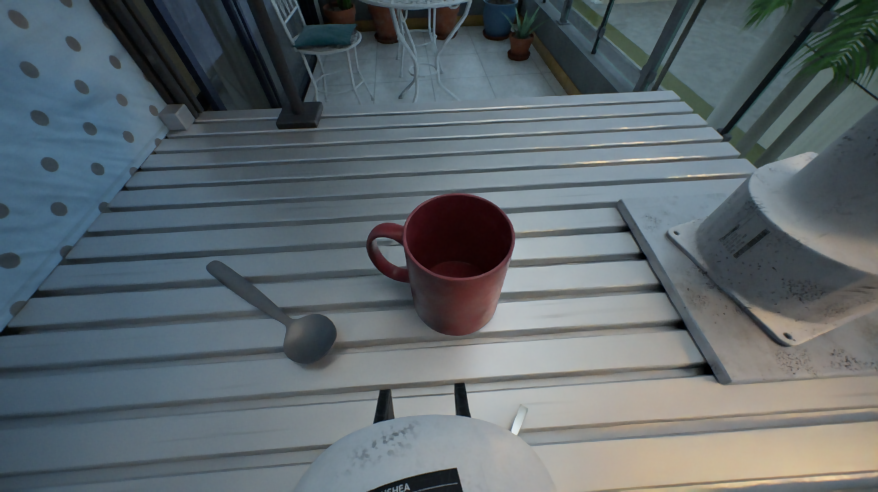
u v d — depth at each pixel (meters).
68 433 0.232
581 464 0.216
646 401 0.240
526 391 0.245
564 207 0.374
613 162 0.421
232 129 0.477
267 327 0.280
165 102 0.471
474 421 0.087
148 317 0.289
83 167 0.355
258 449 0.224
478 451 0.076
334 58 2.582
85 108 0.361
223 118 0.496
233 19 1.469
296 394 0.250
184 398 0.245
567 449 0.221
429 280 0.207
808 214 0.231
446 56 2.582
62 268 0.322
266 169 0.417
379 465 0.073
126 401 0.244
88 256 0.332
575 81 2.066
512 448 0.081
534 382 0.260
